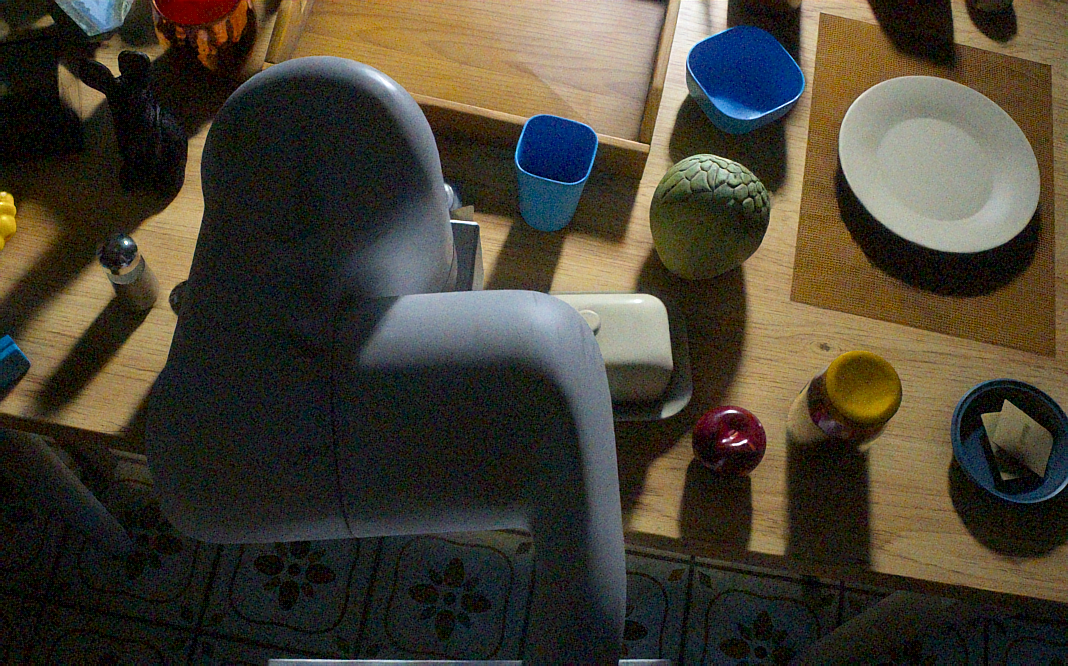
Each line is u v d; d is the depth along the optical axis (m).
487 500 0.327
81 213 0.990
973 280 1.014
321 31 1.076
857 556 0.904
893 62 1.111
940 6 1.150
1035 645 1.633
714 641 1.611
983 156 1.063
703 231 0.936
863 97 1.065
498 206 1.018
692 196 0.932
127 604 1.582
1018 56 1.130
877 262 1.015
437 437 0.317
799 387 0.962
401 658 1.576
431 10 1.094
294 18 1.040
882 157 1.055
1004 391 0.957
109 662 1.548
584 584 0.300
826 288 1.002
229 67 1.021
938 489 0.932
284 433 0.316
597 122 1.051
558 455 0.314
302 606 1.597
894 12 1.142
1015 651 1.628
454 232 0.483
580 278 0.993
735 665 1.599
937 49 1.124
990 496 0.912
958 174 1.053
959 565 0.906
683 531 0.905
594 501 0.309
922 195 1.040
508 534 1.659
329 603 1.602
